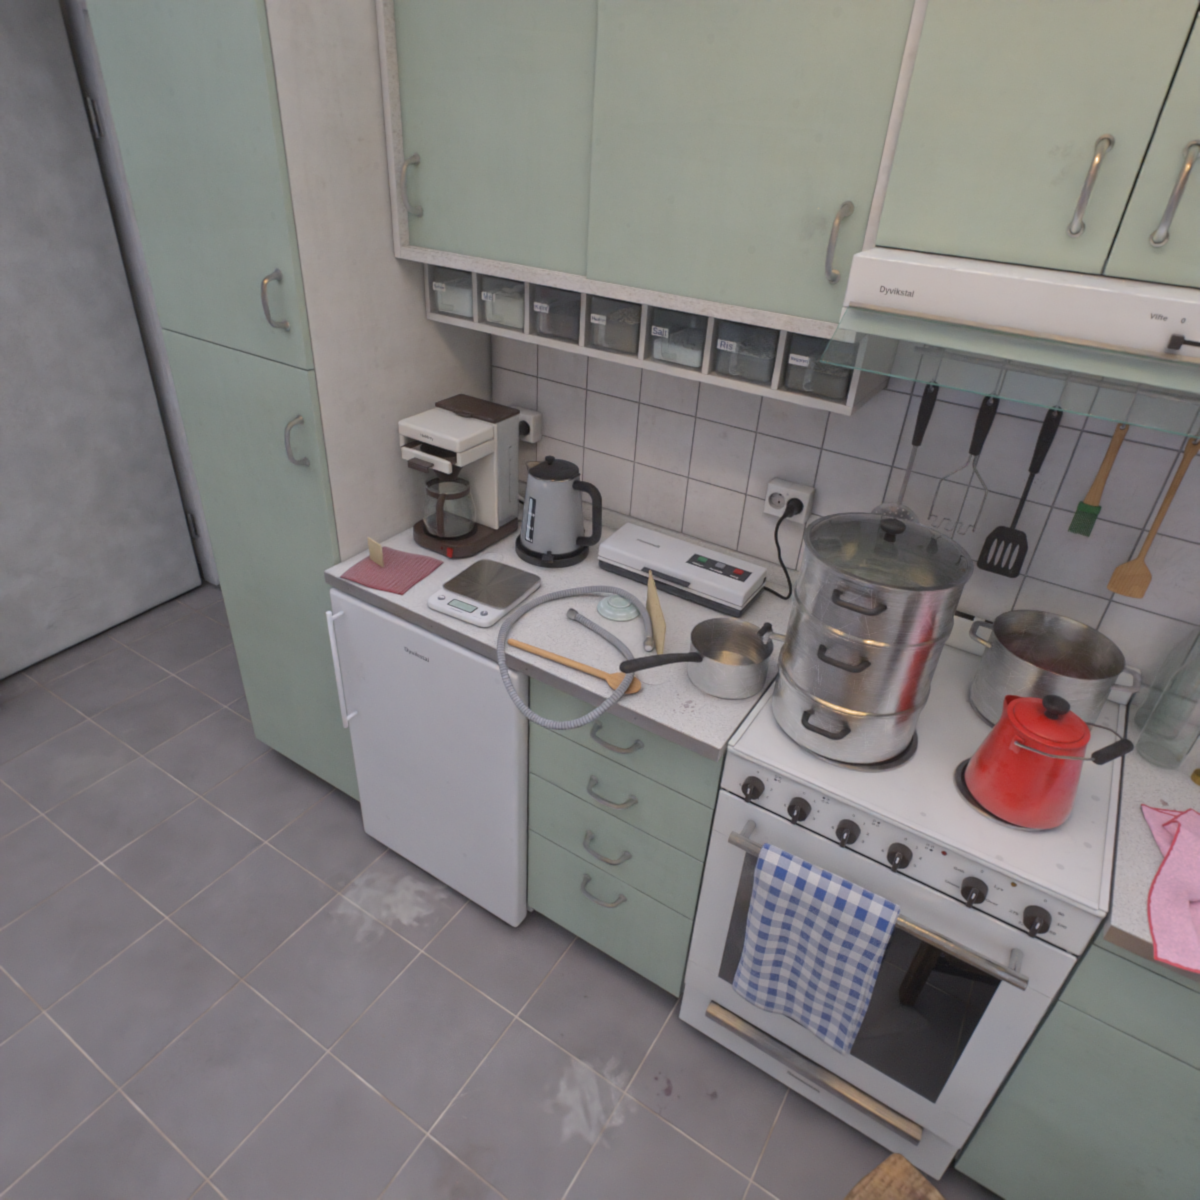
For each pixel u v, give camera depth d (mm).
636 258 1394
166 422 3066
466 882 2045
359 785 2139
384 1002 1871
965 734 1439
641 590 1807
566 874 1848
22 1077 1688
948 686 1561
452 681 1707
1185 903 1116
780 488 1722
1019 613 1506
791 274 1263
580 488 1800
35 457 2633
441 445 1738
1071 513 1468
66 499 2762
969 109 1030
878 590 1164
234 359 1707
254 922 2031
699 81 1216
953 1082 1422
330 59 1417
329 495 1749
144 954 1940
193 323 1732
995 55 993
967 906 1211
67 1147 1583
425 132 1542
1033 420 1440
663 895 1683
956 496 1567
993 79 1004
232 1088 1693
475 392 2053
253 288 1576
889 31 1062
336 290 1587
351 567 1816
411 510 1991
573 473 1809
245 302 1607
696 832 1543
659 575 1766
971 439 1508
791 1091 1752
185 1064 1729
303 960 1950
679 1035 1844
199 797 2377
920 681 1268
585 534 2028
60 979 1875
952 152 1059
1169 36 902
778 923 1372
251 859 2196
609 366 1872
